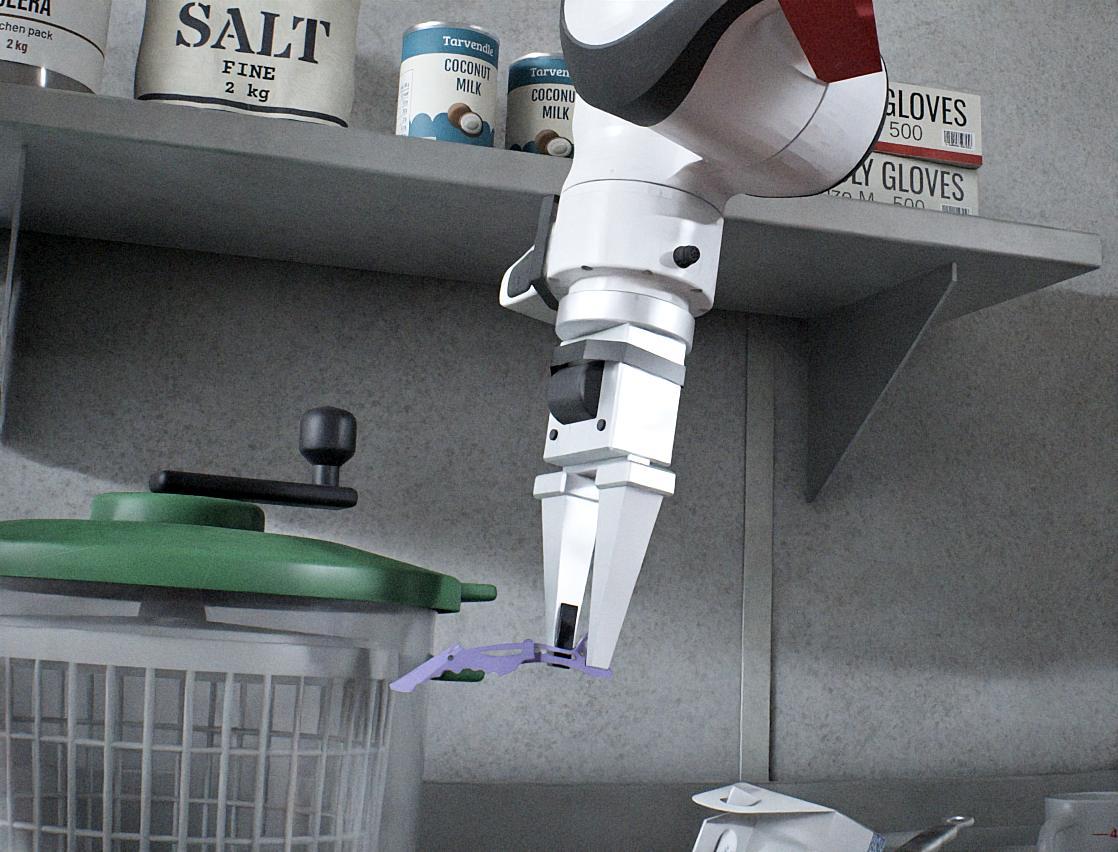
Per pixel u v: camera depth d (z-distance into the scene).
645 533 0.835
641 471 0.830
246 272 1.416
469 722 1.408
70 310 1.350
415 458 1.440
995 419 1.678
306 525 1.391
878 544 1.597
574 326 0.877
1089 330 1.747
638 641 1.483
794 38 0.814
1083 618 1.670
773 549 1.554
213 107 1.230
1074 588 1.674
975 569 1.633
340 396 1.426
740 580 1.534
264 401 1.399
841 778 1.531
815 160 0.849
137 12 1.424
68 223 1.316
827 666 1.550
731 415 1.566
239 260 1.416
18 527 0.826
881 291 1.489
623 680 1.470
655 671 1.483
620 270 0.864
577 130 0.915
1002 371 1.693
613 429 0.840
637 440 0.847
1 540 0.789
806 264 1.400
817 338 1.593
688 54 0.771
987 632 1.624
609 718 1.457
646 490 0.833
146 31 1.243
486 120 1.283
